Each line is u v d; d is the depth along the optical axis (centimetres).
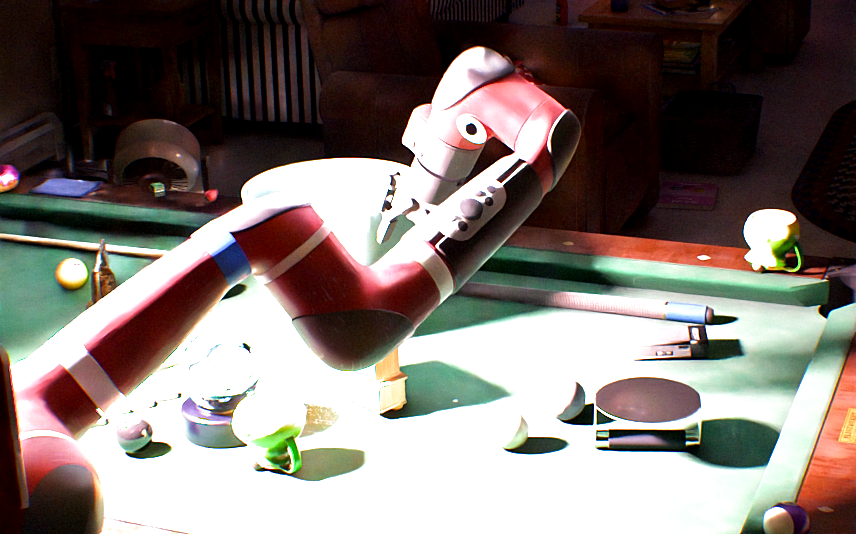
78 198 332.6
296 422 228.9
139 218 321.8
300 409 230.6
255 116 651.1
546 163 214.1
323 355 196.5
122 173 553.5
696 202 567.5
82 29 612.2
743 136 593.4
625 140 505.7
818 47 778.6
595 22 644.7
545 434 241.7
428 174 228.9
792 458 223.8
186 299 189.3
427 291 201.1
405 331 199.3
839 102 688.7
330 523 218.5
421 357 267.9
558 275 297.3
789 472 220.1
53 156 620.9
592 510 220.5
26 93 611.8
